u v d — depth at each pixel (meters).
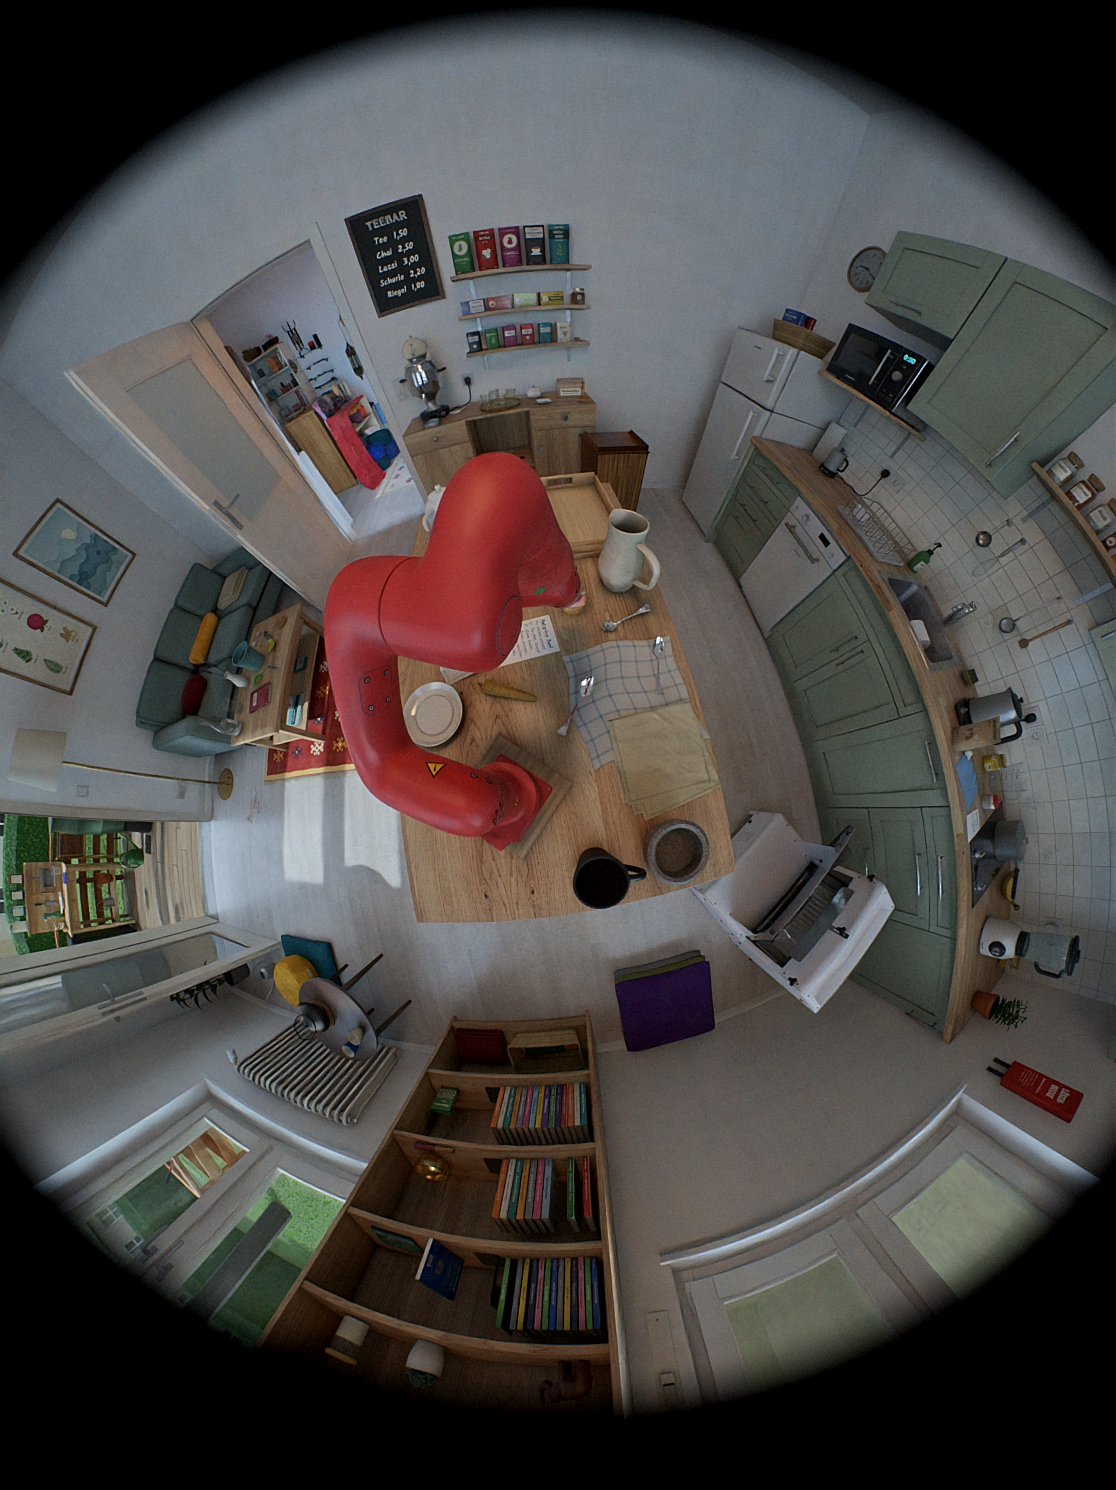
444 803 0.248
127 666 0.723
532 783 0.455
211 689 1.171
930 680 0.573
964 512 0.403
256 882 1.208
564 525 0.725
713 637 1.628
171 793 1.014
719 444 1.285
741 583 1.616
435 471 1.371
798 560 1.094
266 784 1.411
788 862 0.977
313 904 1.199
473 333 0.738
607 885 0.437
